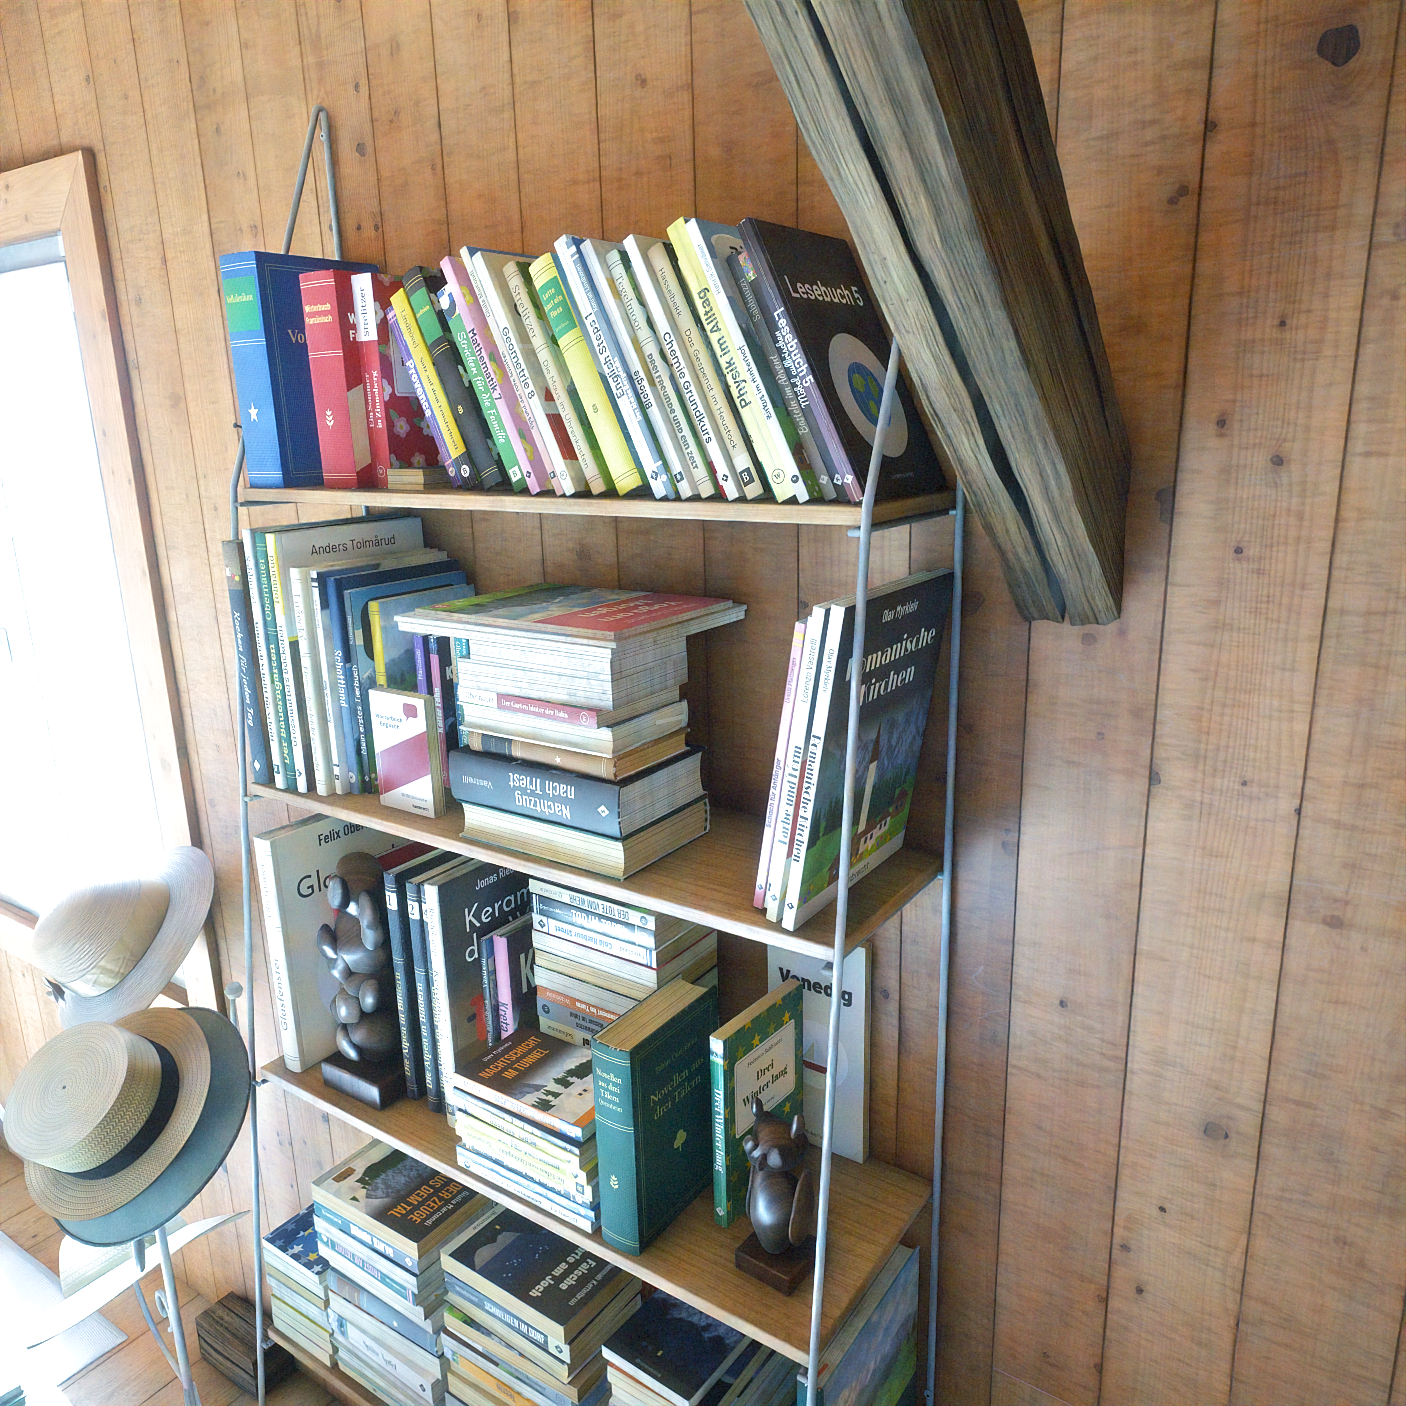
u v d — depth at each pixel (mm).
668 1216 1066
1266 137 761
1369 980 846
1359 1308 907
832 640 804
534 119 1109
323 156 1294
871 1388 1082
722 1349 1047
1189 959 922
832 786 869
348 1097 1285
